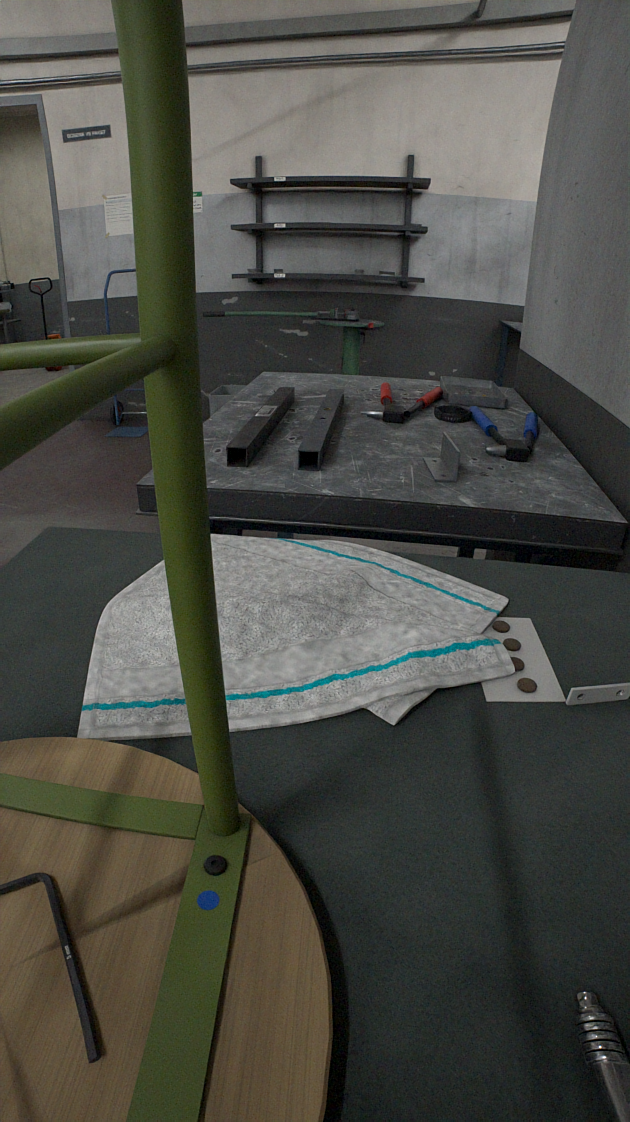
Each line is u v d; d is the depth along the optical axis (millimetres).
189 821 313
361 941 269
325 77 2824
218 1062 202
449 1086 207
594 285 772
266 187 3186
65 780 338
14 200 7147
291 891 279
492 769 373
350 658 463
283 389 1071
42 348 170
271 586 572
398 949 264
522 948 260
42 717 410
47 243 7466
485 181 3010
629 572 646
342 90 2849
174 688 440
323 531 771
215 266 3570
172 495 191
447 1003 237
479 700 434
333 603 533
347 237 3347
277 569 601
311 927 260
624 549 666
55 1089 193
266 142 3070
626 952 253
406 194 3113
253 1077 198
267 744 396
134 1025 213
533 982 243
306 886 299
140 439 3822
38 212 7214
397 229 3019
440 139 2919
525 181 2967
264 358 3890
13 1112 187
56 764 349
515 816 337
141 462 3400
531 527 665
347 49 2735
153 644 487
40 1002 219
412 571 600
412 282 3446
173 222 144
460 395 1100
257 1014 221
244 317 3746
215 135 3080
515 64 2661
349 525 703
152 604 500
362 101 2867
